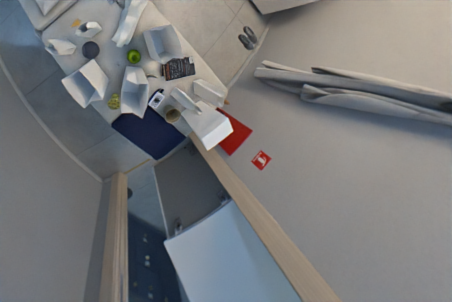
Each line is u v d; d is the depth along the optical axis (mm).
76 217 472
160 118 689
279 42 1001
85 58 817
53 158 913
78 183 808
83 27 721
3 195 350
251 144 516
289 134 364
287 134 374
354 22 337
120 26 792
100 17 871
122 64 800
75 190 716
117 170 1062
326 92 292
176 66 743
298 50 722
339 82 249
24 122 1036
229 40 1371
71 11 896
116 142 1169
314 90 360
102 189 874
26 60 1420
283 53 866
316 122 279
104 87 625
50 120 1246
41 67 1399
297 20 922
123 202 665
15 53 1442
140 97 640
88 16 876
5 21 1539
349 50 308
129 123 693
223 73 1289
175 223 364
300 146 267
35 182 578
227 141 668
